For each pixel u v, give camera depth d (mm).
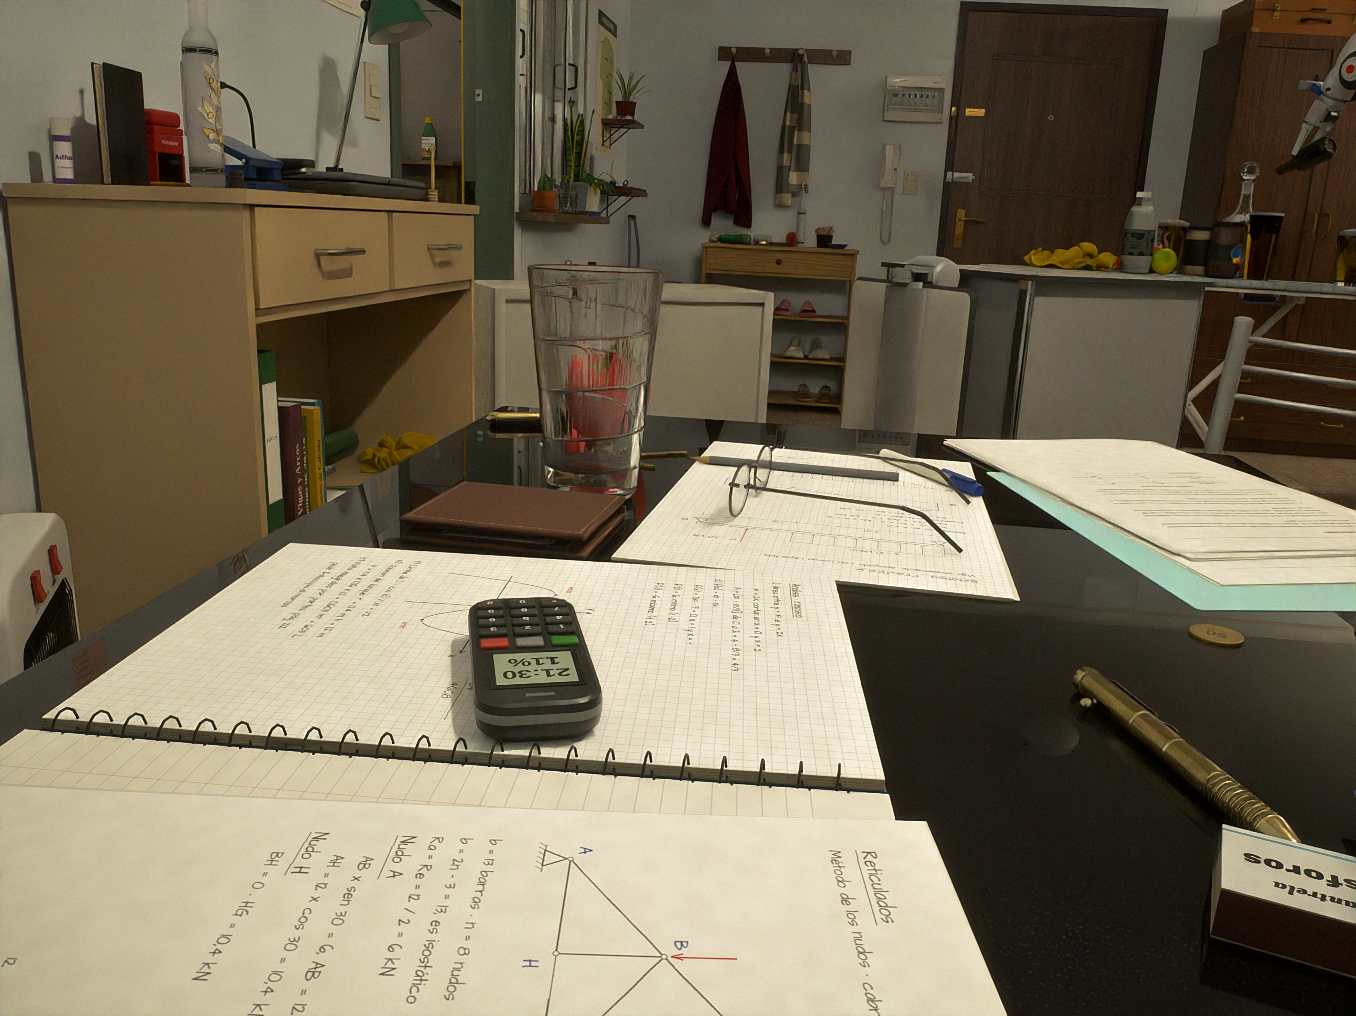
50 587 1121
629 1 5242
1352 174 4576
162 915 259
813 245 5484
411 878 279
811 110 5311
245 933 254
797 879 287
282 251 1360
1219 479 828
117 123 1347
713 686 409
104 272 1310
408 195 1793
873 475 780
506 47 3347
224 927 256
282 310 1395
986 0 5071
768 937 263
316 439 1555
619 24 5044
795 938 263
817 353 5360
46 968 238
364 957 248
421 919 263
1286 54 4487
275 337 1999
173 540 1396
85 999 229
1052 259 2919
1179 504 739
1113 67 5074
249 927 256
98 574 1426
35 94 1349
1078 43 5067
